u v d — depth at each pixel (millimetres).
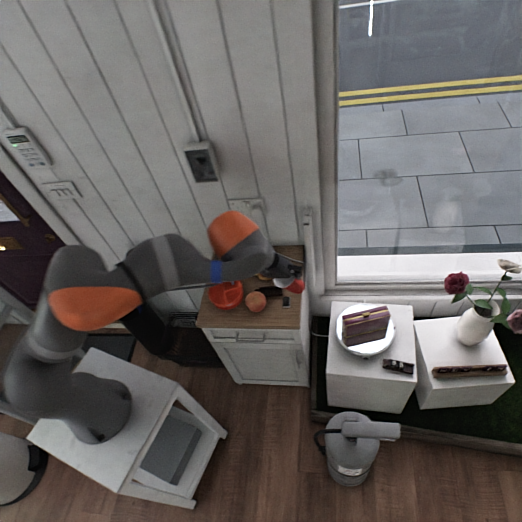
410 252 2088
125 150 1325
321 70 1063
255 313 1473
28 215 1663
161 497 1433
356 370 1469
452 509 1619
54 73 1110
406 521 1621
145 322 2058
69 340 870
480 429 1674
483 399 1656
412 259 2055
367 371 1459
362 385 1528
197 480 1737
